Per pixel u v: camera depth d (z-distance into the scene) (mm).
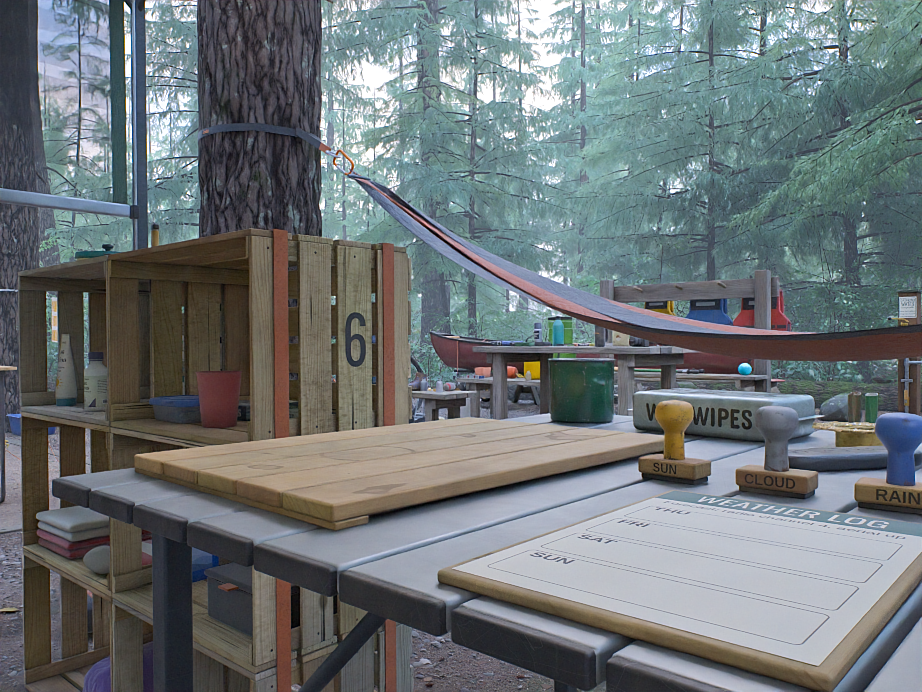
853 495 504
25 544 1774
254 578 1108
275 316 1128
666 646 255
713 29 13855
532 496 505
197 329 1564
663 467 555
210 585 1299
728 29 12434
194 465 547
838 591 294
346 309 1231
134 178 2085
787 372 10199
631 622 265
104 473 600
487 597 308
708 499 464
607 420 947
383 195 2289
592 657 255
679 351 4356
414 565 352
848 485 538
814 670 225
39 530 1769
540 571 321
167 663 591
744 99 11298
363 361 1258
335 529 416
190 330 1553
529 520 438
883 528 391
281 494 455
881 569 322
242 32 2570
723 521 408
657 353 4163
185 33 14572
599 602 283
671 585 302
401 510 465
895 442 454
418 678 1838
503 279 1996
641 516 420
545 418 1002
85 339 13296
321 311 1193
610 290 6270
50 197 1916
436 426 786
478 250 2185
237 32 2563
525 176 15248
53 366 13787
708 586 301
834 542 365
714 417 793
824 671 225
